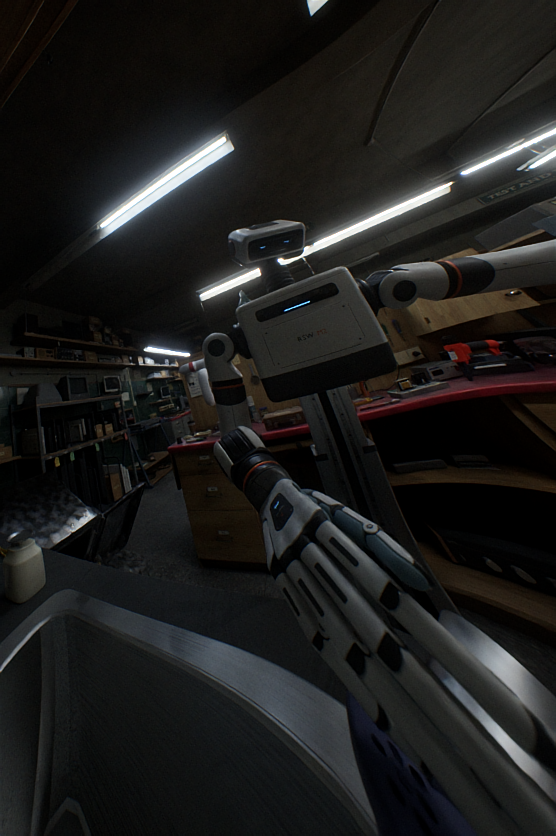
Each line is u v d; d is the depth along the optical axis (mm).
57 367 3332
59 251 2178
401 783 107
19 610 325
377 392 1305
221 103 1334
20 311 3147
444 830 102
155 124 1488
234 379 589
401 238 3534
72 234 2013
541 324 1004
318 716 168
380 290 439
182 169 1556
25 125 1308
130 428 3526
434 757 94
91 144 1531
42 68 1059
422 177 2178
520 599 728
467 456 858
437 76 1418
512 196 2858
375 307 439
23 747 244
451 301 1083
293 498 193
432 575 404
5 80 648
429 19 1158
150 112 1405
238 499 1263
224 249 3201
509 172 2671
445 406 1073
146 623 267
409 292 405
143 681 228
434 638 96
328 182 2287
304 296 500
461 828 103
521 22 1316
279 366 504
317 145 1826
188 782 193
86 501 2374
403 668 96
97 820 234
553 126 1844
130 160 1714
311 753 158
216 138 1407
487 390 765
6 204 1809
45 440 2287
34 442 2271
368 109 1545
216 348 606
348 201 2613
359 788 150
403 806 104
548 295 988
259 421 1551
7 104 1173
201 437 1544
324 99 1445
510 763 87
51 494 1255
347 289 457
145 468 3157
